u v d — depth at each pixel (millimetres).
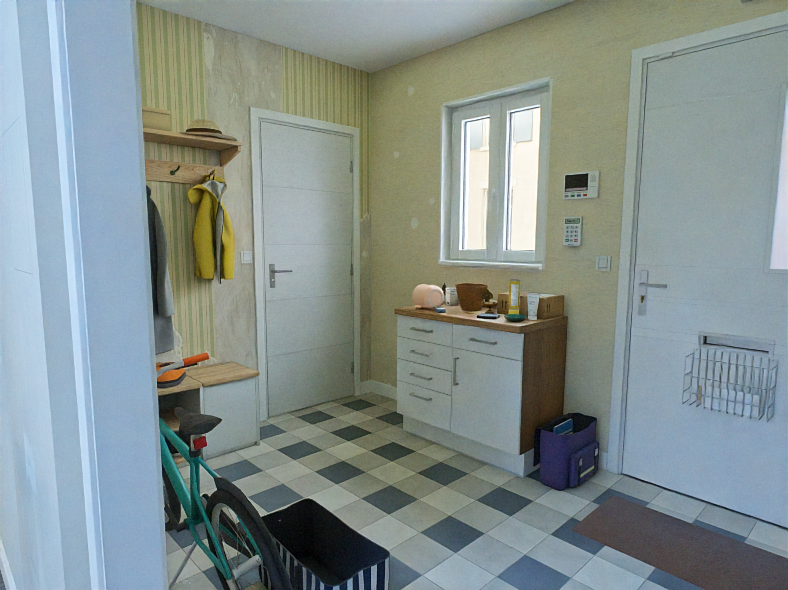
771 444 2252
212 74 3080
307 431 3350
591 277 2785
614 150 2639
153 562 988
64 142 831
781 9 2102
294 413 3694
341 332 3965
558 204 2890
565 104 2811
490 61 3138
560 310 2870
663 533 2193
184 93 2976
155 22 2832
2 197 1169
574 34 2742
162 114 2683
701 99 2337
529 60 2946
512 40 3016
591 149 2726
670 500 2483
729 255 2308
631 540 2141
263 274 3445
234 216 3262
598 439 2833
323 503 2440
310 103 3578
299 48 3425
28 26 871
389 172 3867
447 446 3087
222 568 1570
